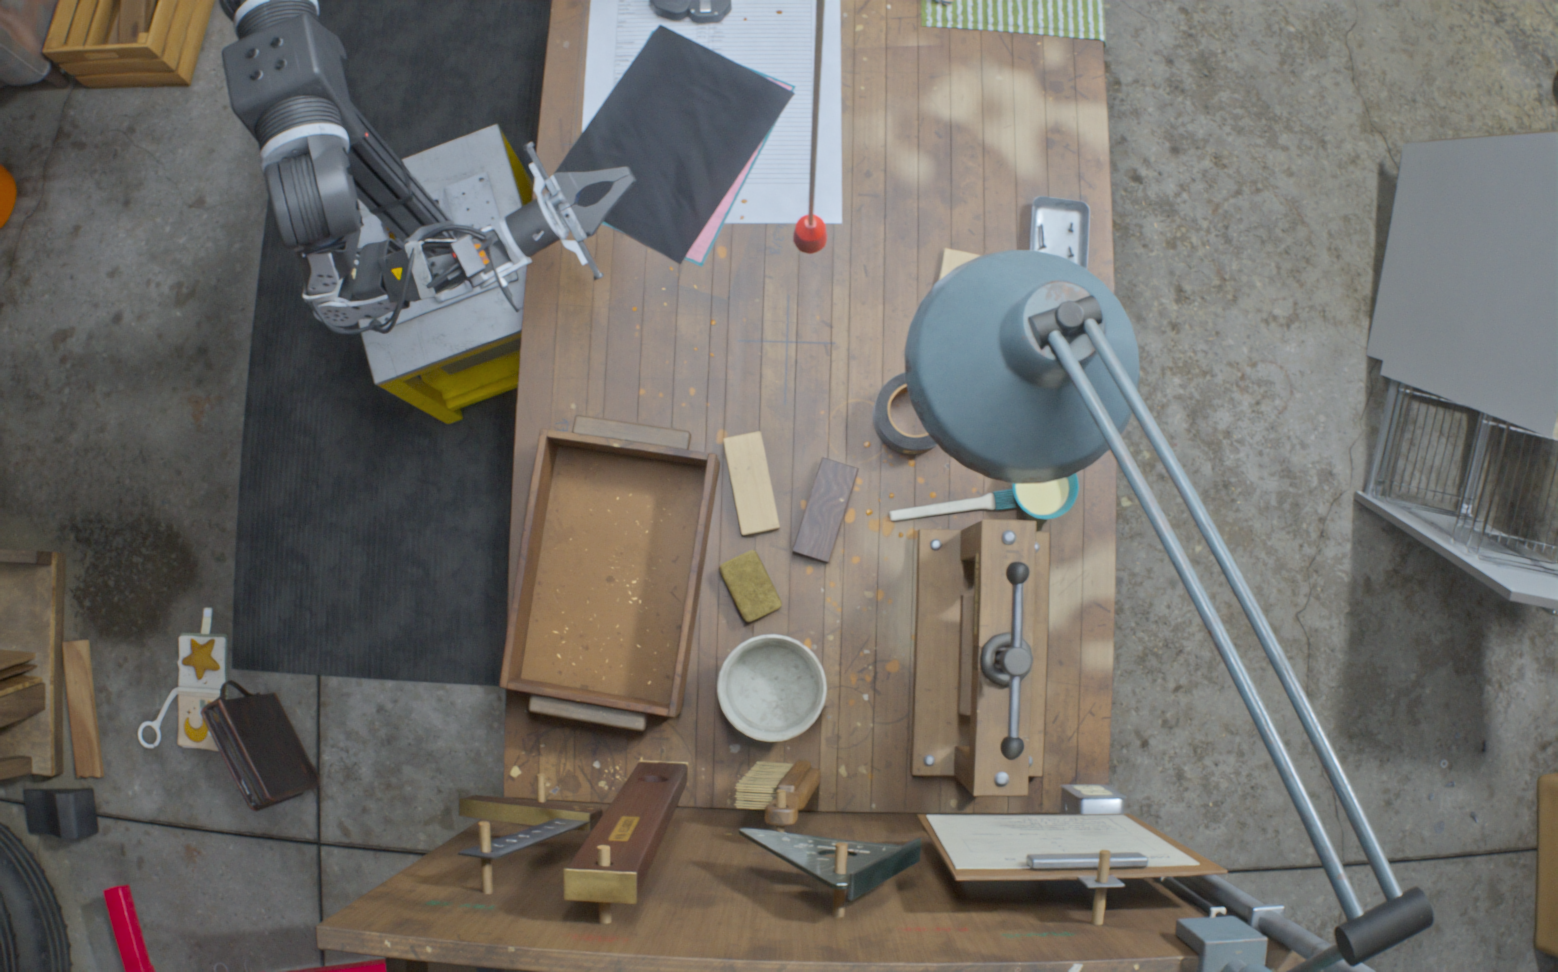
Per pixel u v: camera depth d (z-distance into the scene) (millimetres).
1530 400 1743
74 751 2371
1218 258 2462
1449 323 2065
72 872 2371
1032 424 784
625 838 1007
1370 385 2444
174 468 2433
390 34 2498
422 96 2486
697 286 1563
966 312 791
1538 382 1722
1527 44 2505
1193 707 2398
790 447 1548
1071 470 826
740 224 1568
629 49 1586
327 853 2378
